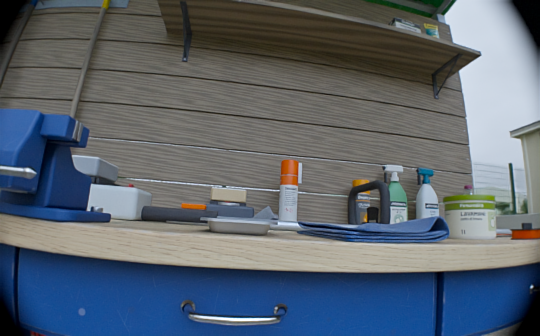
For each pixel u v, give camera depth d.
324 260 0.316
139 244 0.290
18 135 0.251
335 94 1.123
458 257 0.343
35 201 0.292
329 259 0.317
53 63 0.974
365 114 1.125
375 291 0.373
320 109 1.099
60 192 0.321
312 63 1.147
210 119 1.023
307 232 0.503
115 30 1.039
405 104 1.167
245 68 1.086
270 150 1.033
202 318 0.297
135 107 0.990
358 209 0.941
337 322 0.358
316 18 0.952
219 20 0.993
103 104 0.974
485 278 0.403
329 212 1.019
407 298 0.378
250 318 0.303
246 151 1.032
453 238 0.582
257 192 0.994
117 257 0.284
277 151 1.037
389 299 0.374
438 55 1.080
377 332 0.362
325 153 1.064
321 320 0.355
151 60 1.035
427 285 0.386
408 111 1.162
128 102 0.989
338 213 1.024
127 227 0.313
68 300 0.313
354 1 1.246
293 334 0.346
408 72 1.206
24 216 0.278
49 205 0.300
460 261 0.342
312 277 0.365
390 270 0.326
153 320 0.325
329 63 1.149
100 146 0.943
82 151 0.930
